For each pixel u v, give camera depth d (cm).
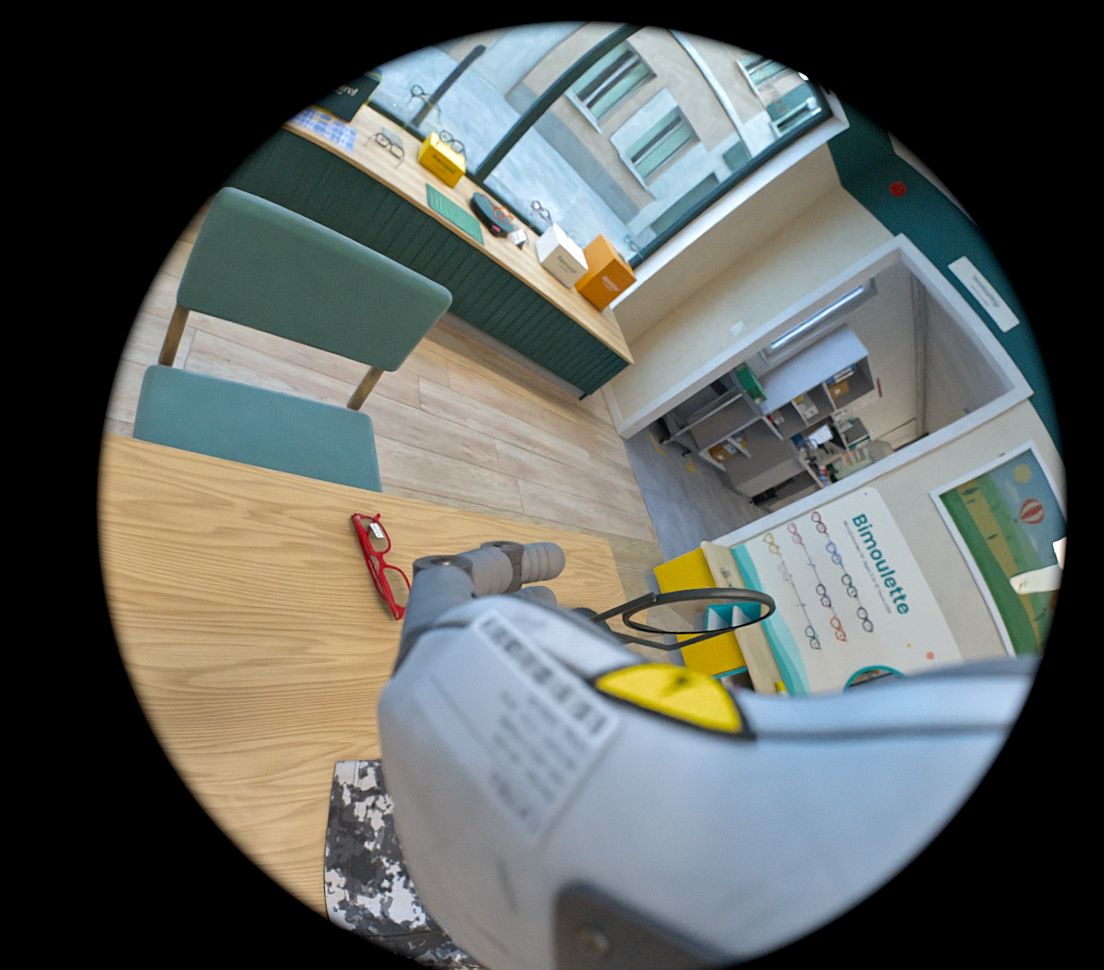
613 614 51.6
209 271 50.2
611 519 252.0
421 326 74.3
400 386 169.1
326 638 39.0
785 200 244.4
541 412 247.8
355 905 28.5
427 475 158.7
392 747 5.3
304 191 137.9
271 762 30.5
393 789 5.7
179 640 29.3
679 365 298.2
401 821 5.7
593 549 82.0
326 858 29.4
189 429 60.1
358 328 69.8
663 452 385.6
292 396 78.1
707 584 219.1
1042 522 154.5
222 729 28.9
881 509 200.6
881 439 642.1
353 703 38.0
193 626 30.7
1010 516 165.1
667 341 308.7
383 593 45.8
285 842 28.0
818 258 244.5
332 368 146.3
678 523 331.9
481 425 198.3
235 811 26.4
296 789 30.9
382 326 71.3
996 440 173.4
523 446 216.8
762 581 232.8
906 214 211.3
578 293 253.0
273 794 29.4
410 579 49.2
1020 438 165.9
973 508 176.4
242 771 28.5
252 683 32.3
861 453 613.0
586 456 265.4
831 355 370.3
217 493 36.7
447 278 190.0
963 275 188.5
